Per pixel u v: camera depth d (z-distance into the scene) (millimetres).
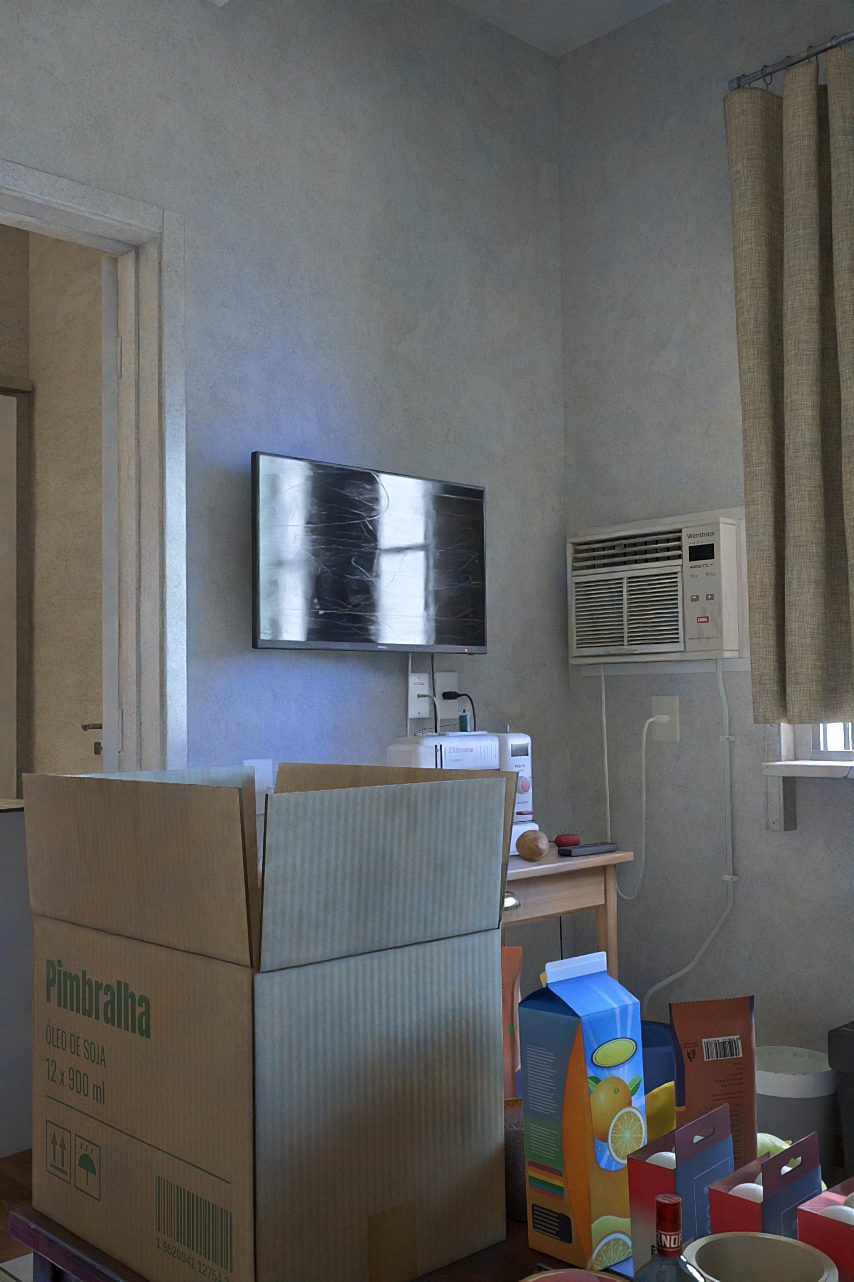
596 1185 961
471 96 3405
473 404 3356
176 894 932
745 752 3159
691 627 3166
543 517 3534
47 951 1092
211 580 2751
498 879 1028
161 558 2664
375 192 3143
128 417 2741
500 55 3495
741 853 3161
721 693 3214
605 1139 971
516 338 3488
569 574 3457
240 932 873
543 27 3498
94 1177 1023
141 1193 968
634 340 3438
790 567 2748
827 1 3042
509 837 1048
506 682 3397
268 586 2738
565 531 3598
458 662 3272
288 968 892
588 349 3554
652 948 3350
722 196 3245
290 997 888
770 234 2874
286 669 2883
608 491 3491
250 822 1279
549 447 3566
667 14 3383
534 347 3540
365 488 2944
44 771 4164
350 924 923
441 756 2803
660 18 3399
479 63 3433
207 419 2763
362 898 930
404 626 3014
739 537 3168
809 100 2759
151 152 2694
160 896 949
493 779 1018
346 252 3067
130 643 2714
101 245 2710
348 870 919
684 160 3333
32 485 4272
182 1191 926
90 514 3980
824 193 2856
